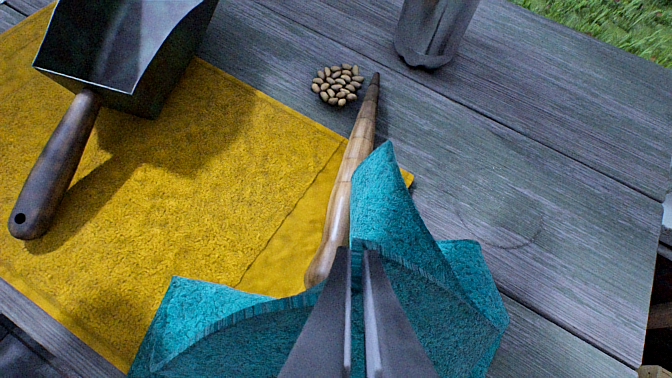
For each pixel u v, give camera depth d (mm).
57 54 287
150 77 280
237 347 174
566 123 368
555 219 314
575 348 264
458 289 214
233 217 283
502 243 299
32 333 240
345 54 387
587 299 282
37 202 253
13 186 283
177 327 229
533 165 339
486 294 244
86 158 297
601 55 422
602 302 282
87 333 237
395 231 206
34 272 252
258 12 407
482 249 295
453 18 323
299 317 163
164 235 272
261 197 294
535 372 254
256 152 313
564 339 266
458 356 176
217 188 294
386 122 349
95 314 243
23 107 318
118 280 254
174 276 249
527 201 320
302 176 306
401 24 359
